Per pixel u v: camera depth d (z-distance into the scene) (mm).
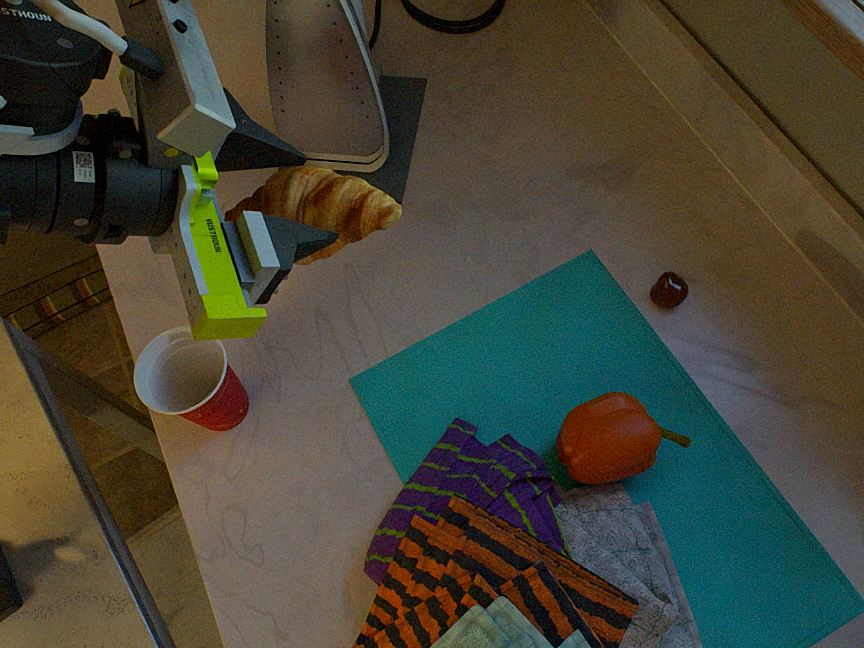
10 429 719
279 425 695
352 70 690
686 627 585
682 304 714
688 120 807
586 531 598
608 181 784
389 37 904
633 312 714
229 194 820
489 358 706
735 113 726
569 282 734
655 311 714
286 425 695
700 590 601
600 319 714
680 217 757
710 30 743
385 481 663
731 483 636
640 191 775
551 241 758
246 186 822
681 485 639
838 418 654
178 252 380
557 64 861
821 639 580
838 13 563
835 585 594
